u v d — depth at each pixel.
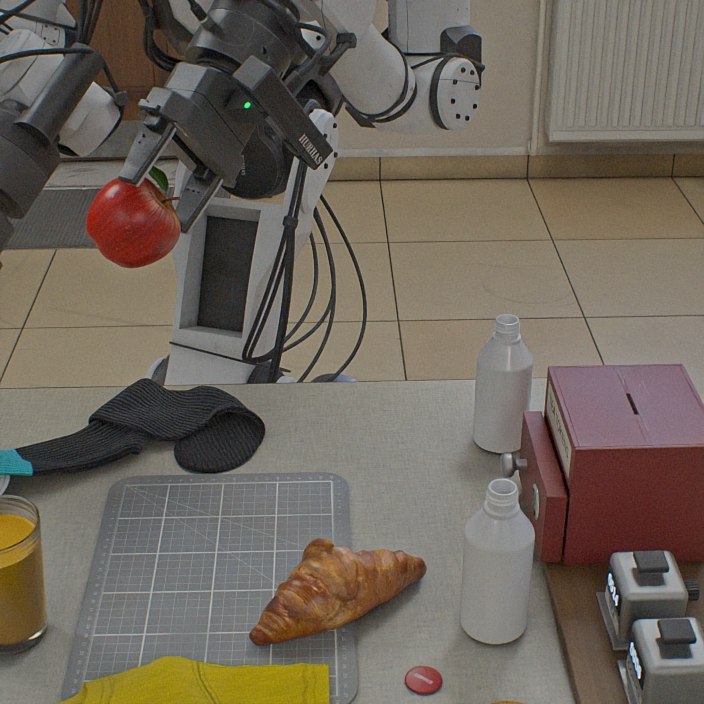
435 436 1.199
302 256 3.303
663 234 3.427
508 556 0.898
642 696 0.852
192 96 1.044
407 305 3.053
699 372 2.764
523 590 0.923
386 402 1.254
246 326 1.470
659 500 0.979
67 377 2.753
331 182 3.769
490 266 3.247
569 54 3.481
